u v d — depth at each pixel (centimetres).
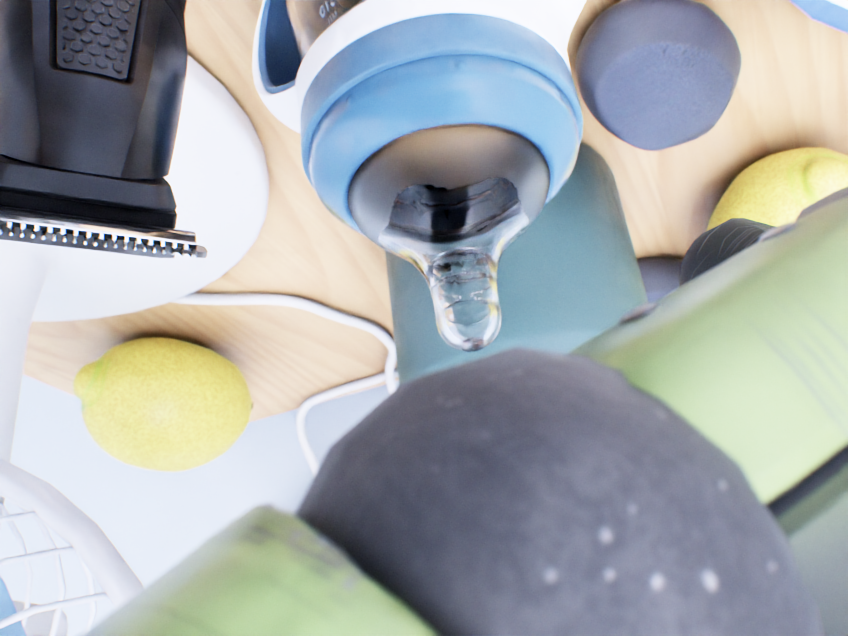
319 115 20.2
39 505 21.4
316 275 44.9
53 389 73.8
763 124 38.2
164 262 37.6
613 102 31.9
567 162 21.3
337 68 19.8
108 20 14.3
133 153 13.7
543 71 19.8
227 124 31.9
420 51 18.8
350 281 45.9
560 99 20.1
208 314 47.2
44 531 23.8
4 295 30.9
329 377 56.5
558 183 21.7
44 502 21.4
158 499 64.8
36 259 32.4
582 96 32.6
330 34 20.4
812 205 5.7
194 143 32.0
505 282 32.5
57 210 13.2
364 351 53.7
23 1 14.2
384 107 19.0
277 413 60.8
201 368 46.5
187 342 48.1
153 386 44.6
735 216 37.9
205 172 33.3
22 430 73.1
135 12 14.7
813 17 29.9
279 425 63.4
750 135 38.7
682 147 38.9
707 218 44.5
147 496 65.3
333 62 20.0
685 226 45.0
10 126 13.3
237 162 33.6
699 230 45.5
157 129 14.3
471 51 18.9
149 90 14.2
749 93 36.2
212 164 33.2
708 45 30.2
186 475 64.7
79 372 45.2
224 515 62.0
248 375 54.7
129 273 37.4
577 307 32.0
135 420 44.3
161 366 45.2
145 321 47.1
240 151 33.2
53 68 13.5
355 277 45.6
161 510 64.3
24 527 68.6
